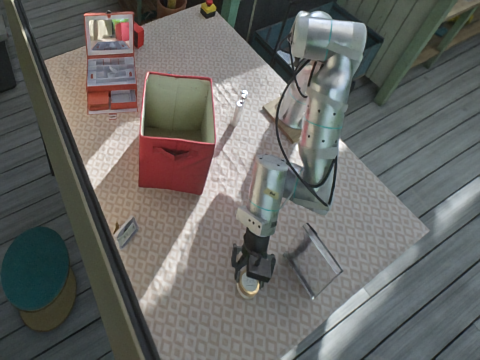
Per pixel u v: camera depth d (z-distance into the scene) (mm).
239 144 1471
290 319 1062
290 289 1115
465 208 2192
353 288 1119
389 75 2586
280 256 1180
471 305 1851
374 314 1813
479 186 2290
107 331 956
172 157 1148
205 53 1834
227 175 1377
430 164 2391
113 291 506
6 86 2742
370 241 1215
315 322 1057
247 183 1355
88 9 3502
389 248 1201
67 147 634
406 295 1872
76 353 1693
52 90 722
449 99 2773
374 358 1695
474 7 2607
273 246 1202
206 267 1157
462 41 2976
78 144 1465
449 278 1931
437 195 2245
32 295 1508
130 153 1439
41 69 763
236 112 1473
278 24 2540
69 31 3278
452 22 3123
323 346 1721
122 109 1582
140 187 1342
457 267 1969
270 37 2590
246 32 2933
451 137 2537
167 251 1189
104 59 1689
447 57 3089
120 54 1696
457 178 2325
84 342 1722
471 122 2627
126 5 3425
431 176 2332
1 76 2666
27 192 2234
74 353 1693
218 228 1241
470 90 2836
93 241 584
